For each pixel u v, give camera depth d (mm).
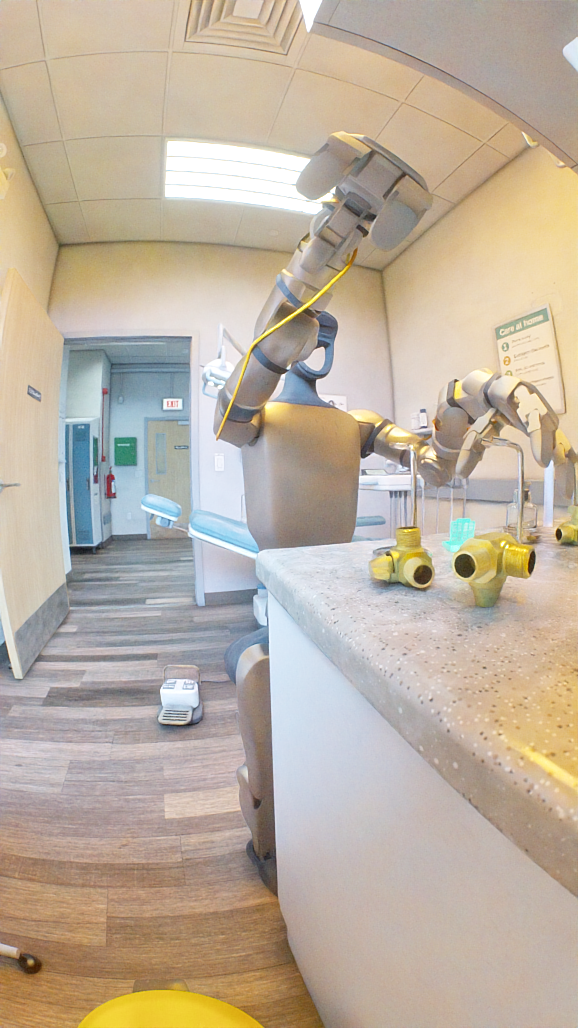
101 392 4965
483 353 2039
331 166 169
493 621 180
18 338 1536
